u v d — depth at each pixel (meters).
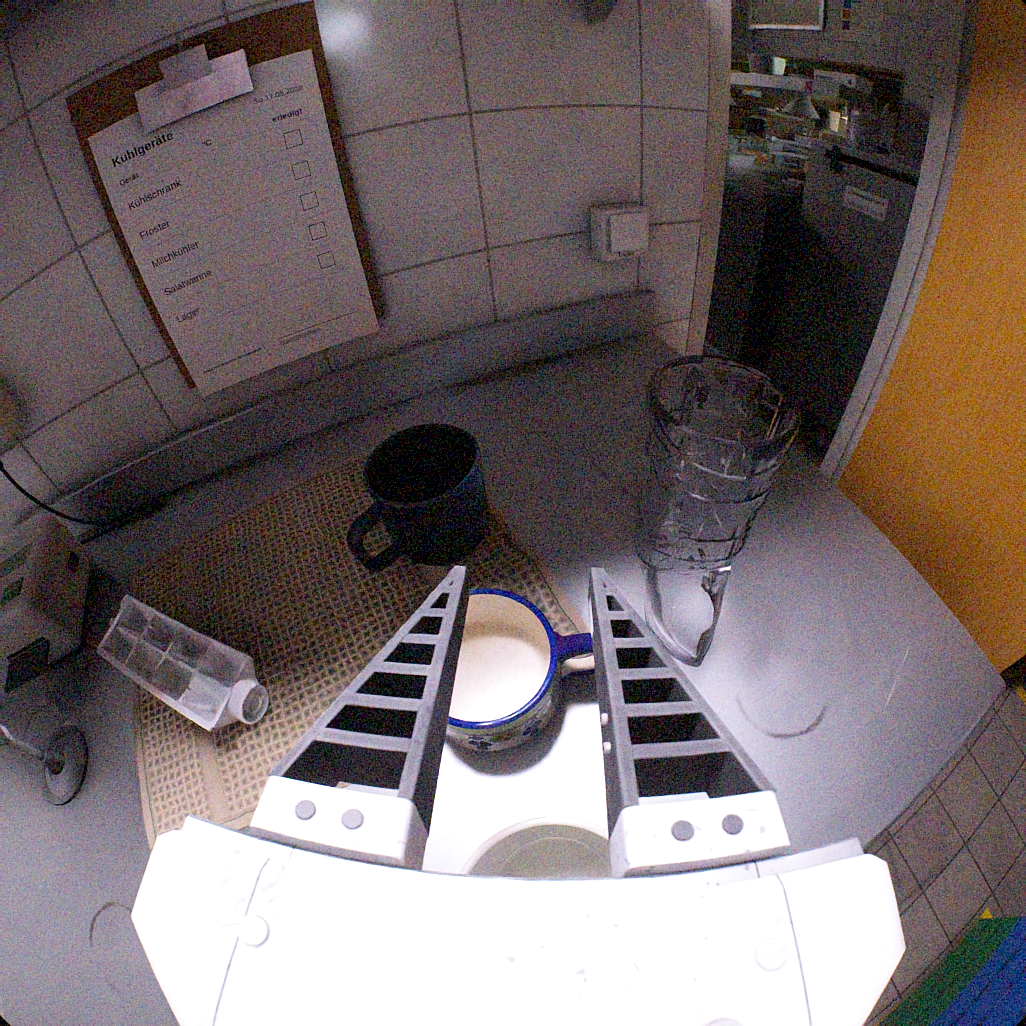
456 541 0.333
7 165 0.174
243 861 0.058
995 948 0.353
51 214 0.231
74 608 0.334
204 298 0.357
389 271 0.431
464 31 0.278
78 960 0.137
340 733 0.088
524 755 0.265
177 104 0.221
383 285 0.439
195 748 0.268
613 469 0.422
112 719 0.282
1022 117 0.325
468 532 0.336
